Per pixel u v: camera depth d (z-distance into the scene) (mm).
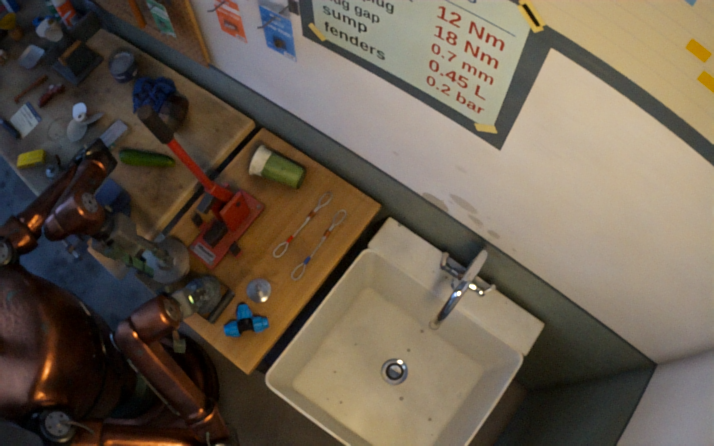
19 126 1580
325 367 1629
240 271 1382
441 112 921
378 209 1445
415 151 1108
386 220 1478
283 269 1383
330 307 1475
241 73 1348
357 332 1669
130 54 1589
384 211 1517
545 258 1100
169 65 1666
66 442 889
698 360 906
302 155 1503
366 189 1468
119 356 1285
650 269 843
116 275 1381
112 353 1230
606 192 775
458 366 1622
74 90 1626
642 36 491
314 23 933
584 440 1231
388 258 1433
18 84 1658
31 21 1790
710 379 810
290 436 2058
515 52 670
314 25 939
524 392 2102
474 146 942
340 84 1073
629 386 1185
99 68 1656
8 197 2482
